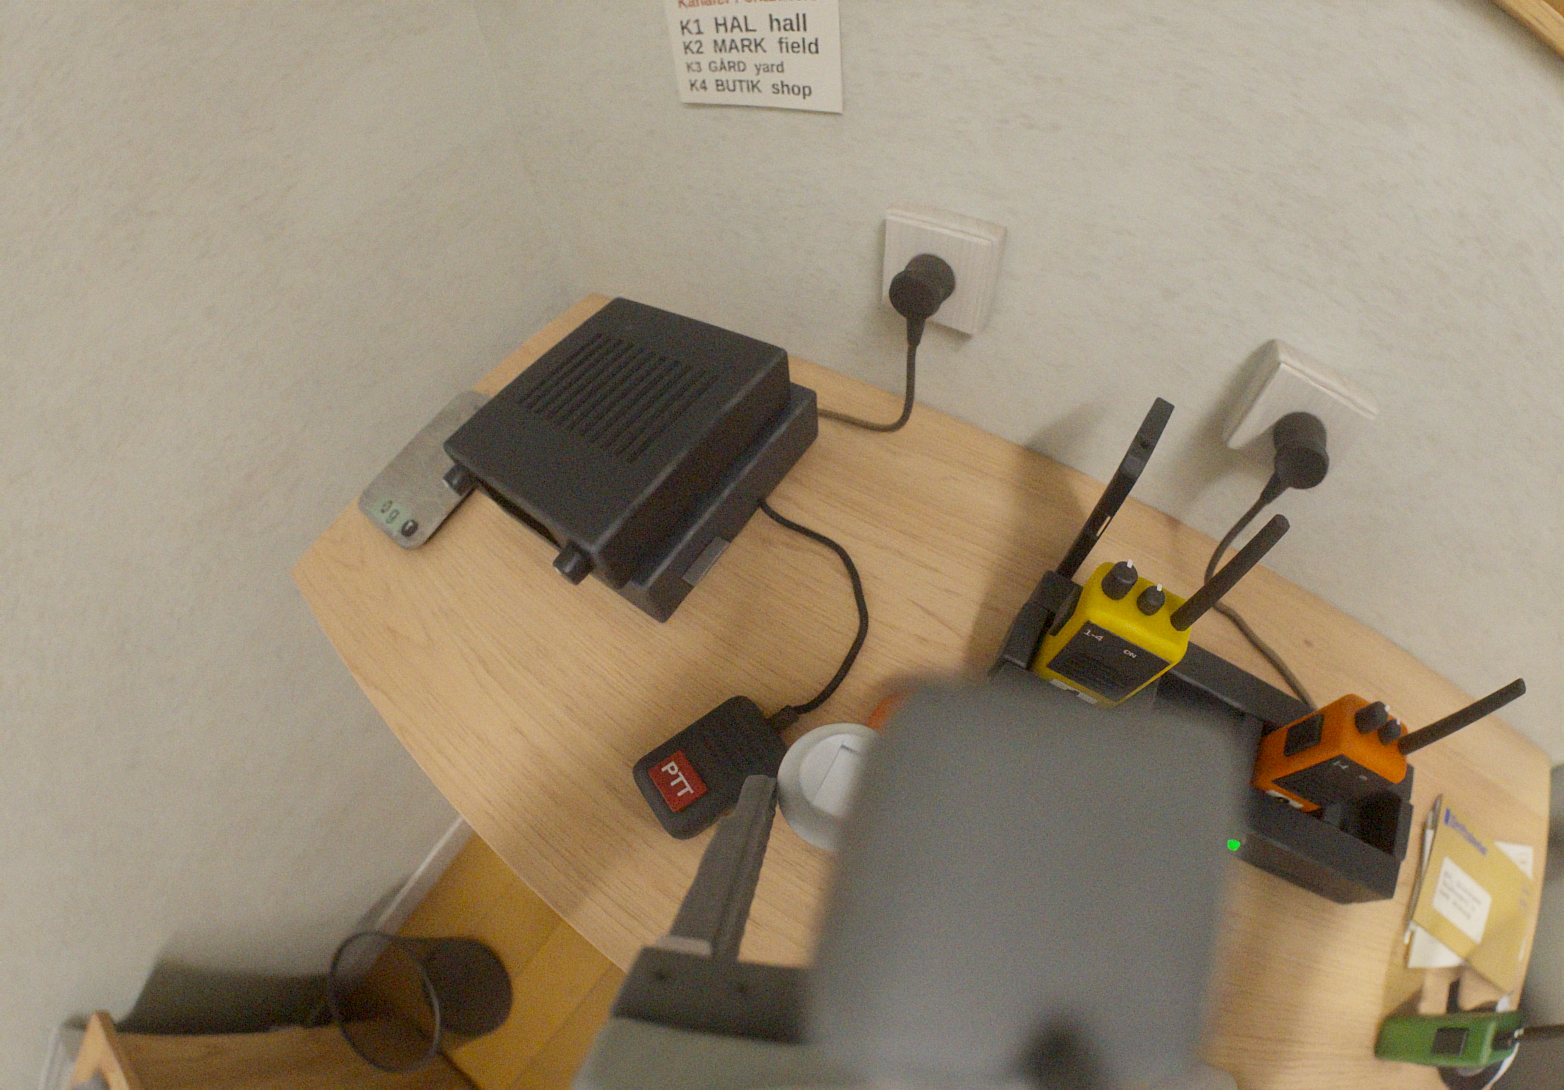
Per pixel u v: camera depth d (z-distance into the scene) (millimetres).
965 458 459
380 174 409
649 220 515
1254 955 214
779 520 428
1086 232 297
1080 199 283
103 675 299
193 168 246
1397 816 197
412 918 876
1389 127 126
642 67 368
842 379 525
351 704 640
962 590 390
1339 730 184
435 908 893
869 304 451
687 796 292
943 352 444
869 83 298
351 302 453
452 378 609
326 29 273
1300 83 147
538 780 334
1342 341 224
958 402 476
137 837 337
